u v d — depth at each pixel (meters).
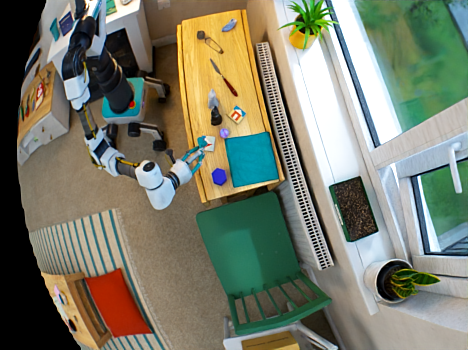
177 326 1.337
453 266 0.843
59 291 0.537
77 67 0.510
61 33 0.710
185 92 1.117
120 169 0.740
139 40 1.268
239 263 1.273
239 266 1.269
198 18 1.178
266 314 1.634
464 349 0.612
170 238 1.504
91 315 0.870
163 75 1.704
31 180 0.792
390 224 1.069
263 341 1.140
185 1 1.466
